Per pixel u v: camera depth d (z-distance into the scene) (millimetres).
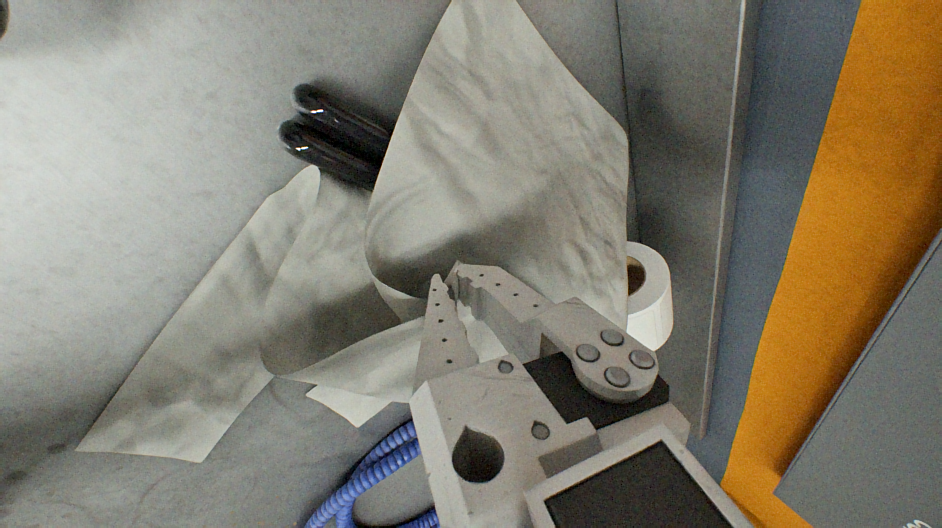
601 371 98
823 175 197
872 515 300
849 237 206
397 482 318
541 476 81
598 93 234
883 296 211
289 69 149
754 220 249
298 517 274
